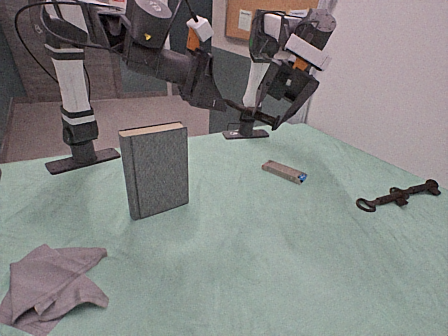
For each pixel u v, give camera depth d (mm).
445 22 825
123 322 455
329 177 906
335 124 1194
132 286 509
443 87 850
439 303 535
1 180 767
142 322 456
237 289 518
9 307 466
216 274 543
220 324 460
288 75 595
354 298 524
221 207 726
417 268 601
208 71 523
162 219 669
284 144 1113
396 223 725
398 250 642
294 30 643
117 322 454
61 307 465
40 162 859
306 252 611
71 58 685
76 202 705
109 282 514
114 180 801
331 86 1176
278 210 733
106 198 727
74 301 466
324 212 741
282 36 664
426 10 857
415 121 927
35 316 457
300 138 1179
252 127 1125
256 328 459
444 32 829
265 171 910
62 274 510
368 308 509
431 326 495
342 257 607
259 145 1087
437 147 890
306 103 1296
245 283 530
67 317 459
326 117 1228
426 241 676
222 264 564
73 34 666
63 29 648
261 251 603
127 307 476
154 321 458
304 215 723
